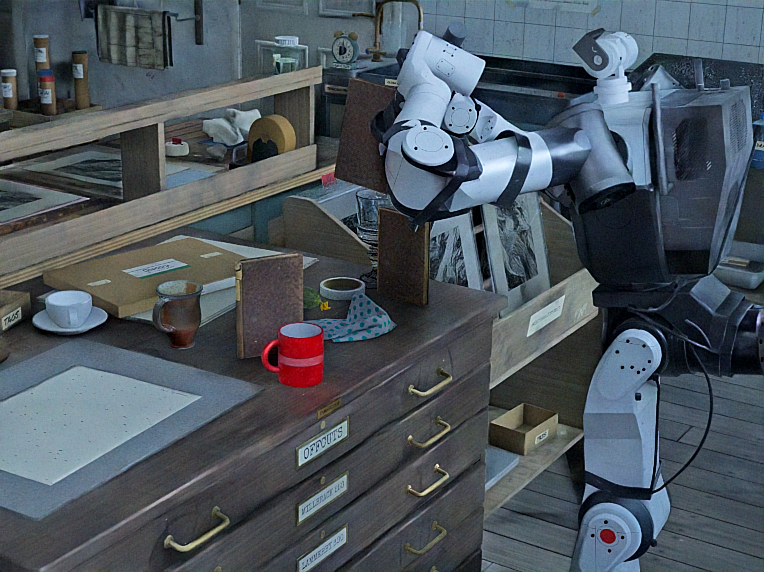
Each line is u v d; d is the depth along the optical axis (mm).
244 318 2426
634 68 5572
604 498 2403
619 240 2208
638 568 2540
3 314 2545
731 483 3953
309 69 3708
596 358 3790
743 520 3738
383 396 2461
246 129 4145
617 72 2228
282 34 6537
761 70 5144
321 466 2320
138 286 2725
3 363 2410
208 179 3428
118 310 2615
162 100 3388
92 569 1850
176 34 6905
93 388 2293
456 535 2847
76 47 7323
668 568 3487
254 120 4152
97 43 6953
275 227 3761
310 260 2994
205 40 6810
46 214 3291
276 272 2428
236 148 3794
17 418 2171
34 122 7040
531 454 3717
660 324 2284
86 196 3458
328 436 2317
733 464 4074
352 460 2408
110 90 7269
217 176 3457
